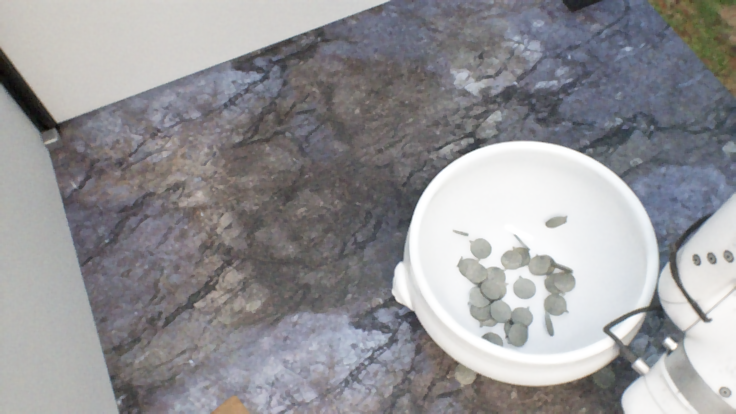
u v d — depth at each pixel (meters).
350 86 0.935
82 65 0.869
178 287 0.806
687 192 0.835
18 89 0.837
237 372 0.755
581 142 0.875
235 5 0.894
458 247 0.753
